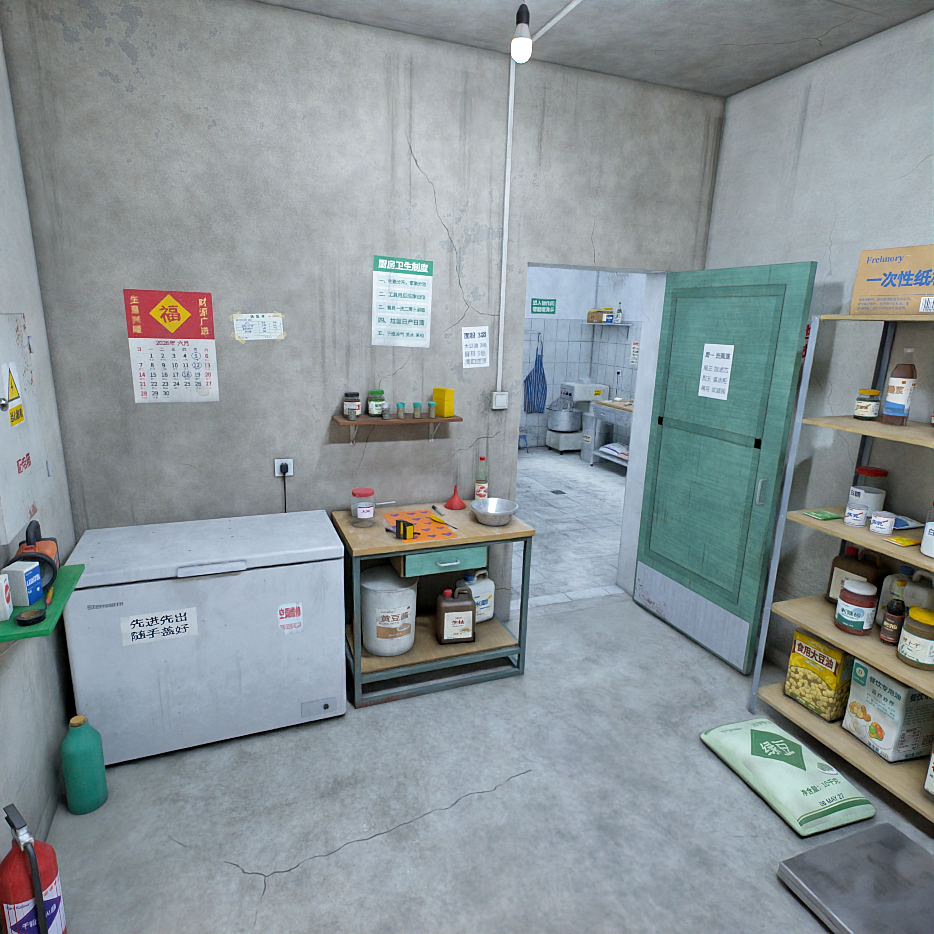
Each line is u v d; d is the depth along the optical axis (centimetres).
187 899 192.7
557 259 326.7
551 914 191.0
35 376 232.9
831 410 292.9
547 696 299.2
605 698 299.2
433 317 309.4
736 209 338.3
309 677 264.3
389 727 273.4
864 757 247.6
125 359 264.3
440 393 305.3
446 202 298.2
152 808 226.6
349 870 203.6
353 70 270.0
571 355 865.4
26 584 172.3
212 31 248.4
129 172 249.3
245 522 279.2
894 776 238.0
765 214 321.0
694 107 335.0
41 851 166.4
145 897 193.1
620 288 805.6
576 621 374.1
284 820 222.6
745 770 246.1
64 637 247.8
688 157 341.0
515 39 191.7
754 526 308.5
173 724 247.2
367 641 300.1
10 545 195.2
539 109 304.1
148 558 236.3
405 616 296.0
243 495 296.0
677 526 358.9
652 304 373.0
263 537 261.4
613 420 717.1
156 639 236.7
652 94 324.2
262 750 257.2
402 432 318.0
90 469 269.4
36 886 161.7
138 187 251.5
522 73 297.0
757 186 324.7
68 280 250.4
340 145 275.1
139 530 265.5
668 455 361.5
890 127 261.1
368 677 283.7
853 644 246.8
